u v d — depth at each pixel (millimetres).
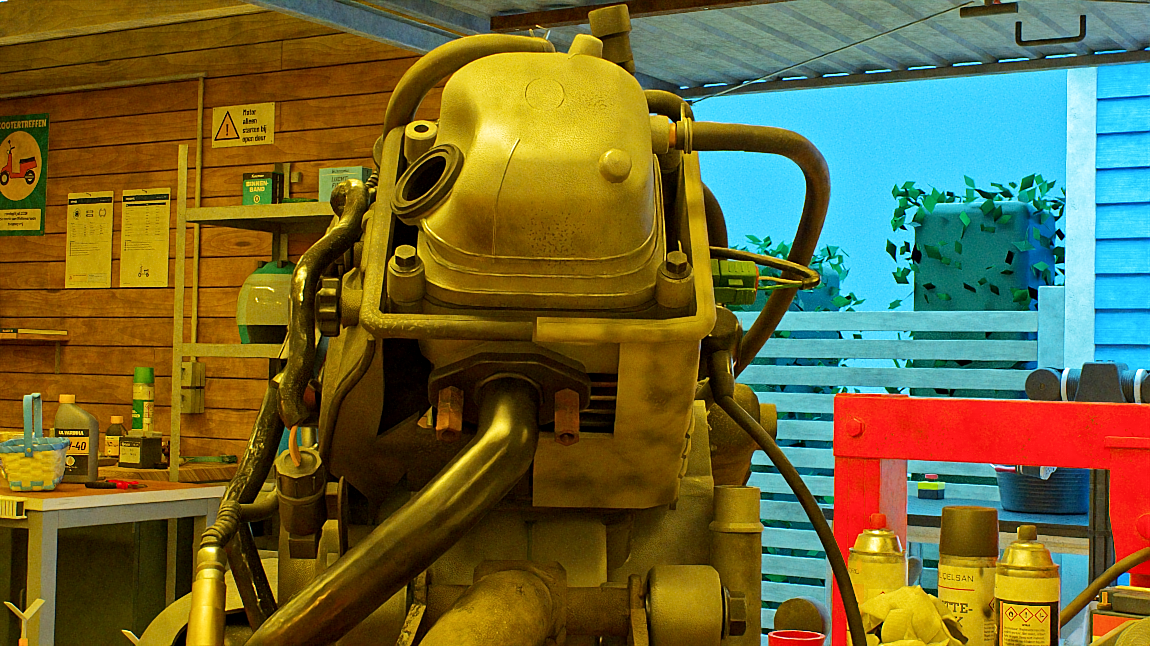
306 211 4324
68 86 5460
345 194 769
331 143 4871
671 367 671
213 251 5106
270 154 4997
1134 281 5242
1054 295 5366
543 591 664
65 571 4625
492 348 672
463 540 754
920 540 4734
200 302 5127
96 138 5403
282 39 4991
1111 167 5283
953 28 3709
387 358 852
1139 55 3854
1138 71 5259
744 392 1027
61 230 5475
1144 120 5237
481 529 759
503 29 3625
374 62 4796
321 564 739
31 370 5528
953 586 1677
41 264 5522
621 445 706
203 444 5097
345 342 724
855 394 2019
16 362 5569
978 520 1673
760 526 756
